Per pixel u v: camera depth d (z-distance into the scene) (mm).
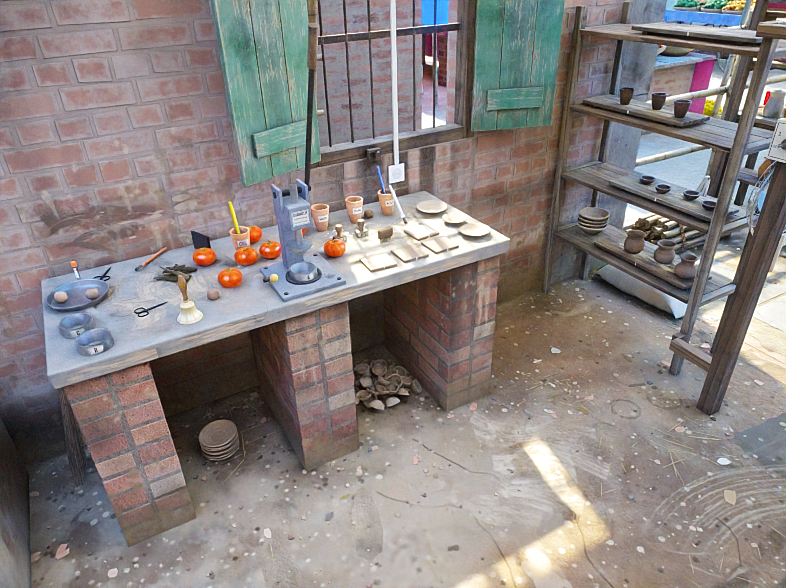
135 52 2008
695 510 2198
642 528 2138
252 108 2123
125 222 2240
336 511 2243
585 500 2253
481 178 3014
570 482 2330
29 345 2272
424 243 2306
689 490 2279
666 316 3332
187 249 2351
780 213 2113
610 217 3676
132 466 1985
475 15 2578
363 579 1998
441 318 2491
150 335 1825
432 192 2900
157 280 2134
